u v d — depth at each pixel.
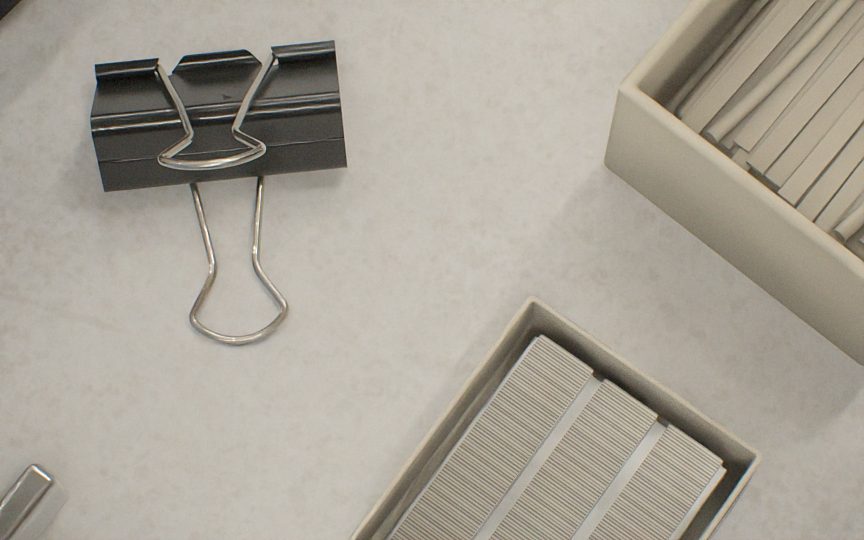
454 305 0.495
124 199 0.502
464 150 0.505
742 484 0.464
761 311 0.494
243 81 0.496
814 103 0.480
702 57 0.502
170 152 0.458
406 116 0.507
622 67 0.510
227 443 0.487
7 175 0.504
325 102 0.484
